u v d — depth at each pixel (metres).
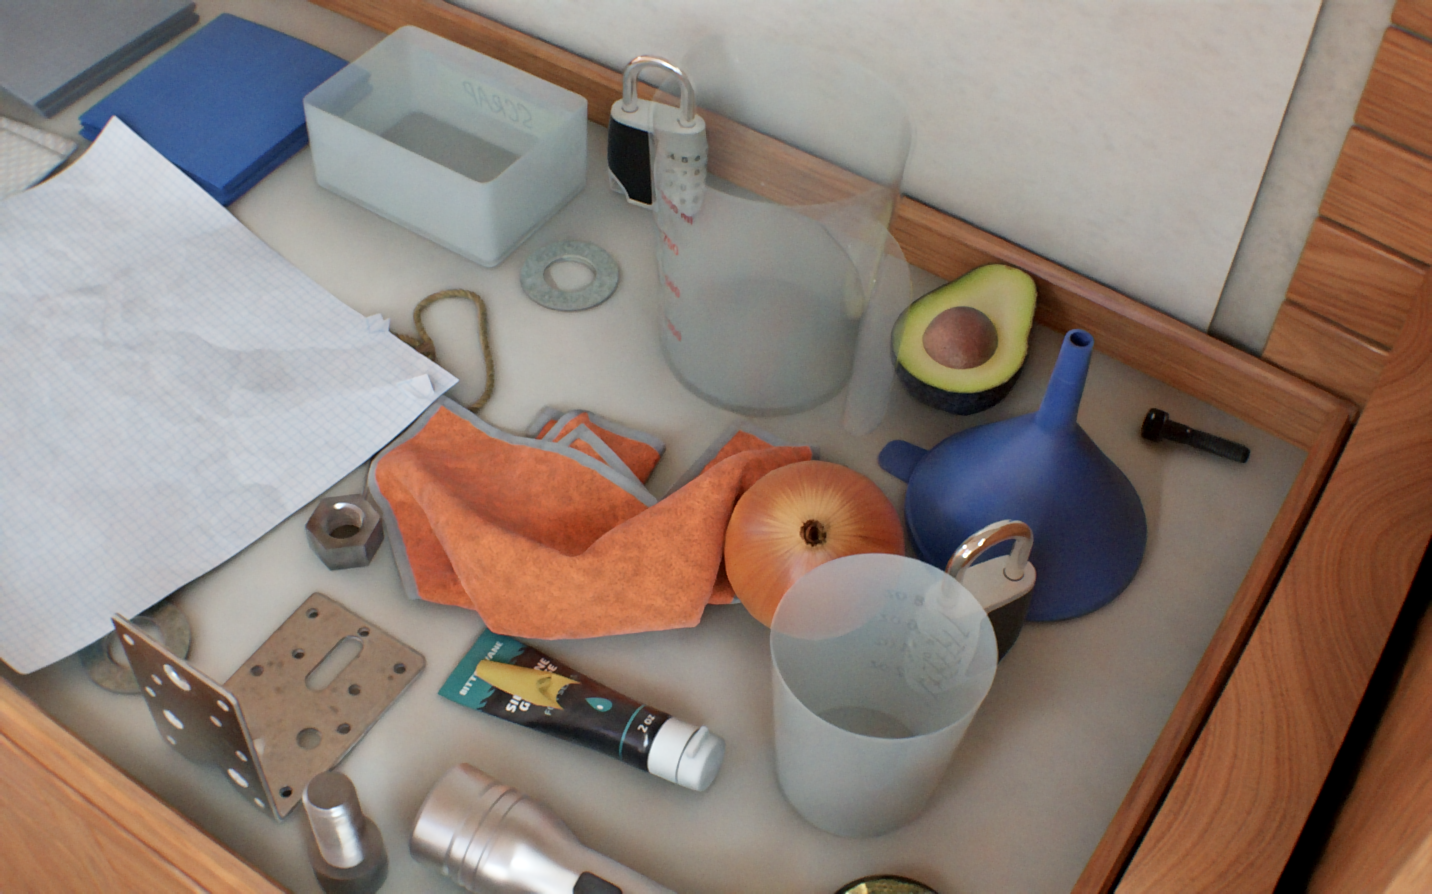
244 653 0.710
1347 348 0.780
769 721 0.704
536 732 0.694
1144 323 0.827
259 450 0.782
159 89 0.935
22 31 0.971
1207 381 0.828
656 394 0.821
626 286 0.869
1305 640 0.560
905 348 0.802
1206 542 0.778
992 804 0.682
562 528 0.745
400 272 0.868
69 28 0.974
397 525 0.756
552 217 0.901
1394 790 0.423
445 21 0.969
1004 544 0.735
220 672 0.703
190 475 0.771
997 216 0.854
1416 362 0.653
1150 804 0.648
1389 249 0.734
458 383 0.819
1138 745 0.704
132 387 0.804
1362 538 0.591
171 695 0.621
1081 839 0.673
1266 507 0.794
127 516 0.754
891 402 0.825
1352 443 0.622
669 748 0.664
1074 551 0.734
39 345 0.820
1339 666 0.554
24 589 0.720
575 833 0.664
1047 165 0.813
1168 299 0.826
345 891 0.632
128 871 0.804
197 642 0.712
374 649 0.712
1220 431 0.825
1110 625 0.744
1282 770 0.526
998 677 0.724
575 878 0.615
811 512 0.689
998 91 0.800
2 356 0.814
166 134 0.908
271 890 0.602
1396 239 0.724
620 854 0.659
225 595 0.729
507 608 0.709
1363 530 0.594
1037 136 0.805
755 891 0.652
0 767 0.829
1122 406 0.832
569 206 0.908
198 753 0.653
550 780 0.680
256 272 0.863
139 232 0.879
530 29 0.954
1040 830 0.675
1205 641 0.741
